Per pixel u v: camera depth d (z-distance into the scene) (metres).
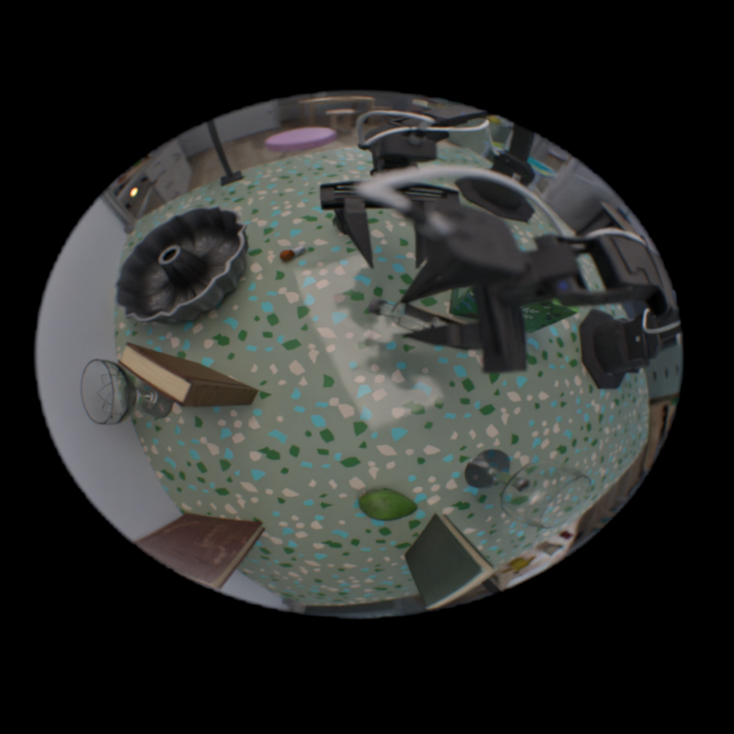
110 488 0.186
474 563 0.160
